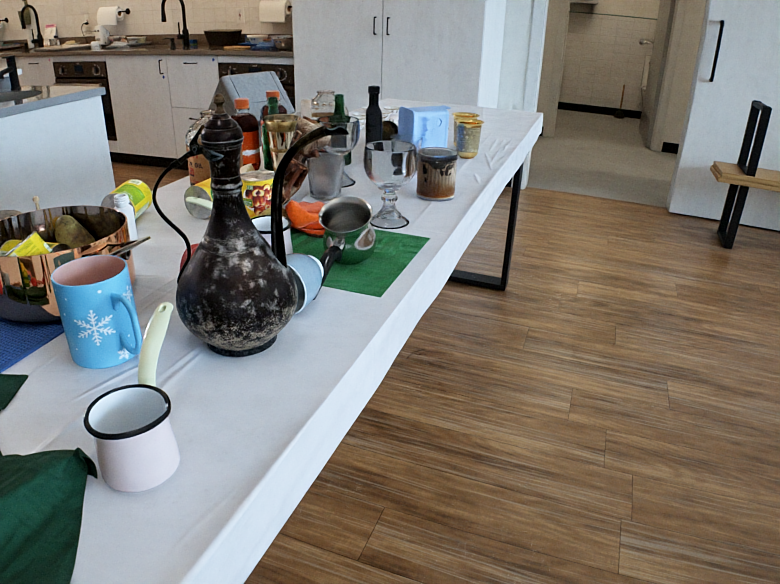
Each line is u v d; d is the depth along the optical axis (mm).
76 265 732
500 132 2100
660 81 5218
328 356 758
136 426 593
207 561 472
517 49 3660
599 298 2567
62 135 2328
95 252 807
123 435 504
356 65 3438
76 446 591
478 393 1930
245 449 598
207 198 1185
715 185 3497
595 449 1685
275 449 598
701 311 2474
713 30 3119
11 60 2447
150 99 4134
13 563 453
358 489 1540
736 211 3054
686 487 1538
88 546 479
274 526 598
